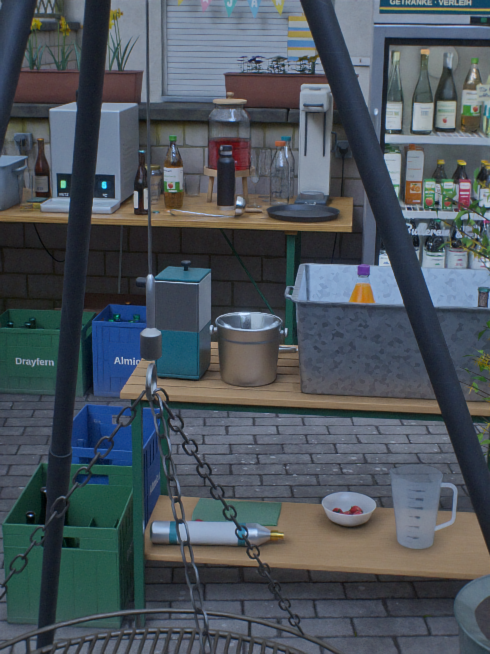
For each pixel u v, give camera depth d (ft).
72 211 4.110
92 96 3.830
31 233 16.799
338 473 12.462
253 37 28.642
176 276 8.741
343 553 9.215
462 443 3.464
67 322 4.401
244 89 15.925
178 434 13.565
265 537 9.263
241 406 8.618
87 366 15.067
